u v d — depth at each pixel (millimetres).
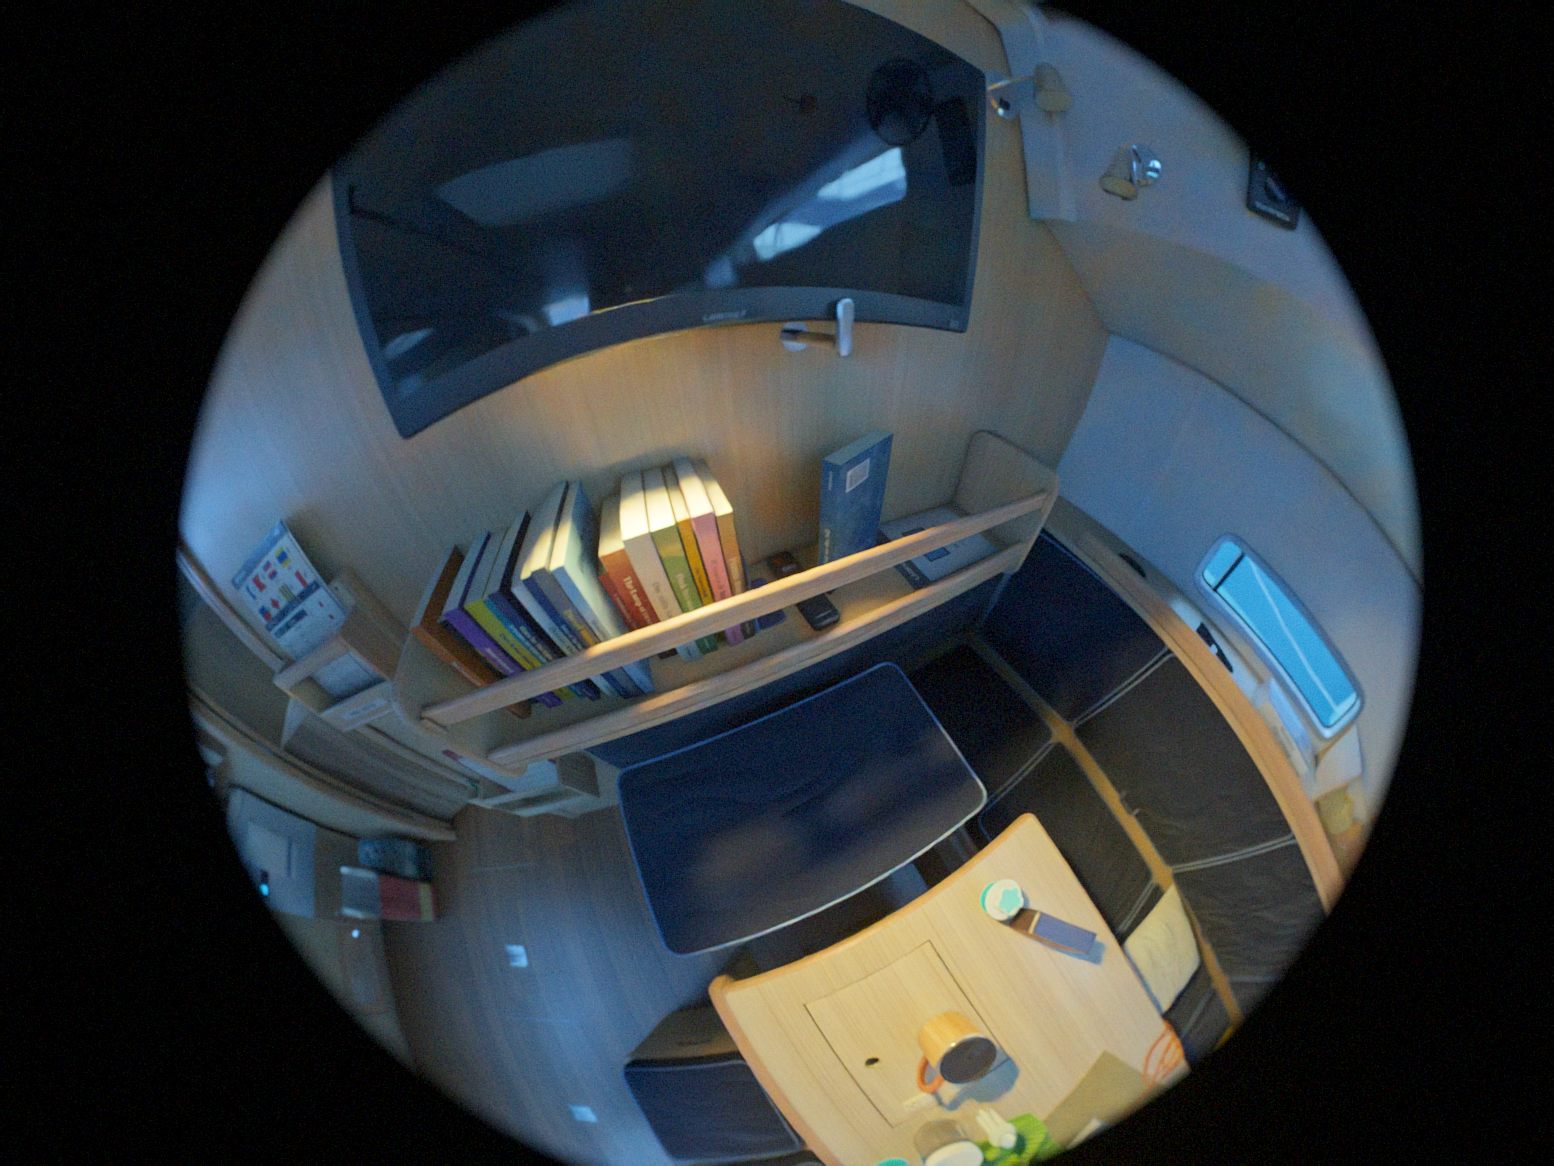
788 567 474
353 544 164
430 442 183
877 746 528
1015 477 475
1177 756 406
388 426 143
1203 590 451
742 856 400
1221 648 344
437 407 126
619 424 289
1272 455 218
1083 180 139
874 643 722
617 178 91
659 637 258
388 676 204
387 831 473
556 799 618
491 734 274
